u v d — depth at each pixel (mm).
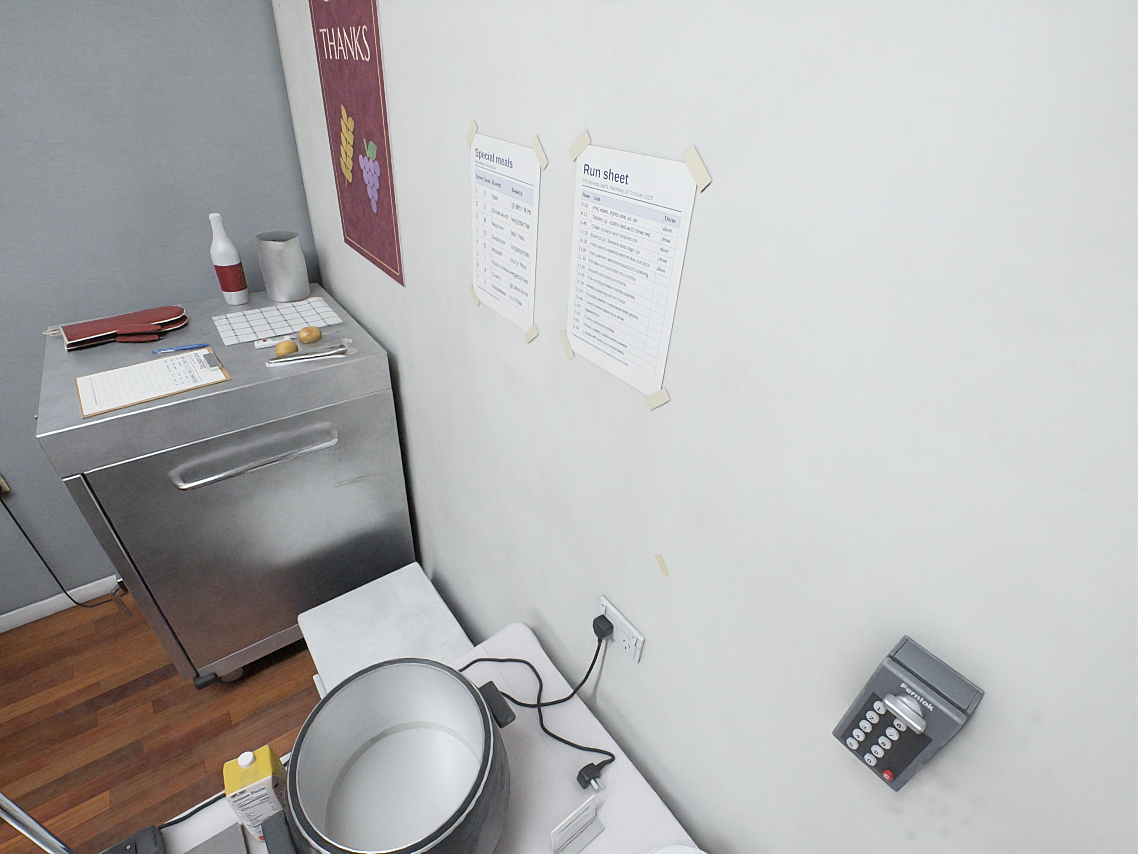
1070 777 446
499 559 1396
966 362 424
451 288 1144
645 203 642
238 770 792
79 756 1596
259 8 1548
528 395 1014
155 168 1581
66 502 1860
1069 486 392
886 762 538
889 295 456
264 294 1830
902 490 497
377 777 913
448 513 1626
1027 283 377
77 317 1636
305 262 1976
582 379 858
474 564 1573
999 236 382
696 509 734
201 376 1340
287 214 1862
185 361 1399
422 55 955
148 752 1624
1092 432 372
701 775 924
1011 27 342
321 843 656
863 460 519
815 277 504
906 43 391
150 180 1588
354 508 1718
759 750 777
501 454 1191
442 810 878
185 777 1575
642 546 862
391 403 1614
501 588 1450
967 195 390
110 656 1875
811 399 545
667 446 743
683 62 545
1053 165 347
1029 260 372
